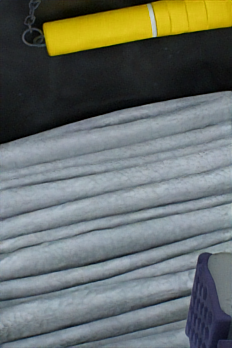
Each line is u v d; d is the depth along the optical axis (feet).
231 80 1.385
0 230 1.260
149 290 1.154
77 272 1.203
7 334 1.151
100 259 1.238
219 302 0.617
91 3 1.248
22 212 1.284
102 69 1.329
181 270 1.179
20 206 1.276
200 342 0.639
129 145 1.350
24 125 1.378
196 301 0.658
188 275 1.157
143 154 1.327
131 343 1.086
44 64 1.306
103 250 1.227
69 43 1.231
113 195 1.263
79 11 1.254
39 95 1.343
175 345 1.081
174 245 1.213
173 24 1.232
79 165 1.332
